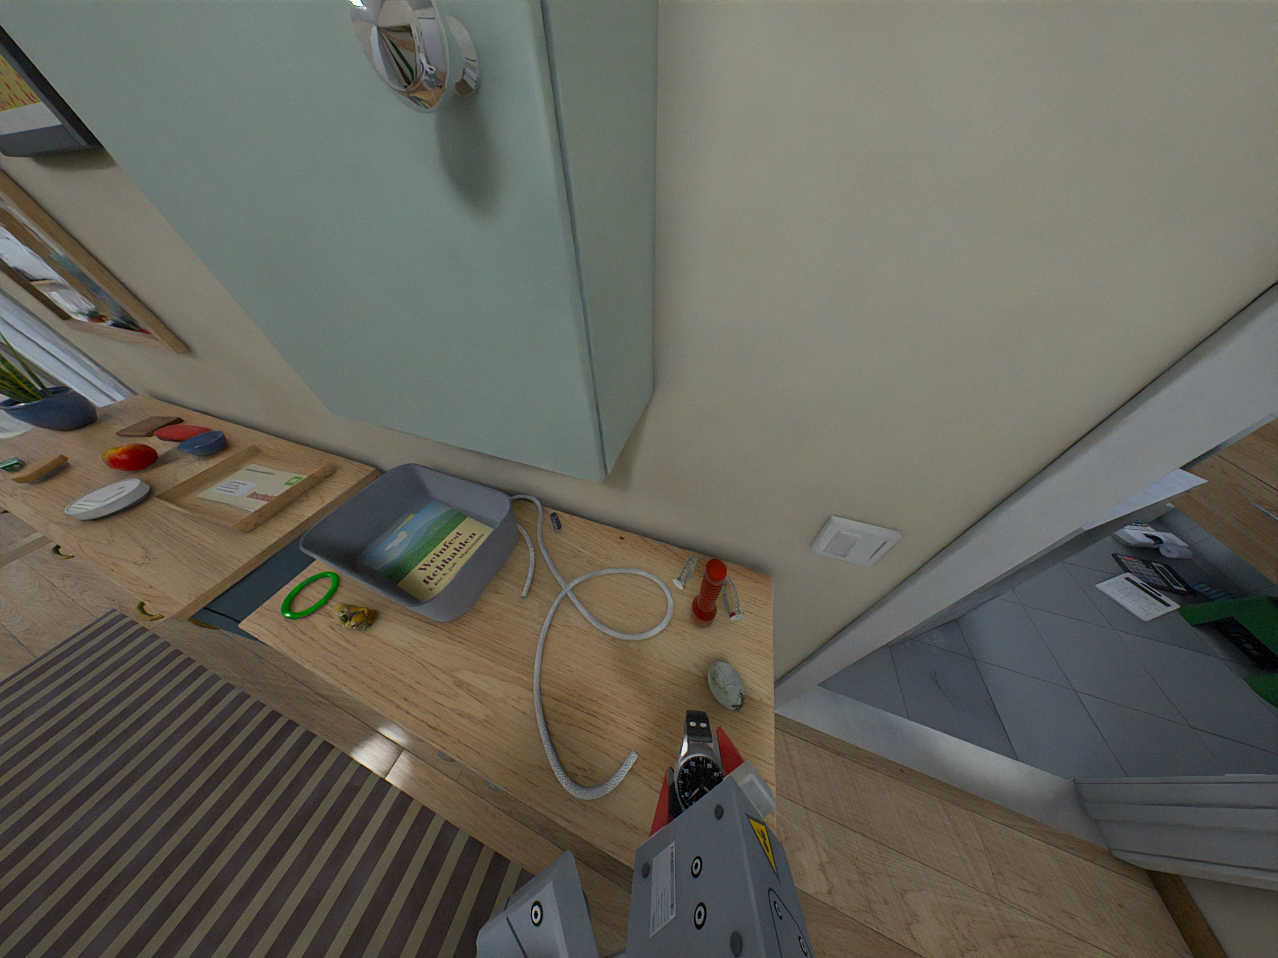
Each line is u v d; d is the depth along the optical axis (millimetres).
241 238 213
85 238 593
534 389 210
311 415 769
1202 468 1218
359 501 541
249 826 869
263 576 642
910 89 177
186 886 795
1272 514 1027
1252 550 1074
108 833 864
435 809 891
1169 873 754
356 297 212
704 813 186
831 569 472
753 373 316
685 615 463
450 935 736
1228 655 1144
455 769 951
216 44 138
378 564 526
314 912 763
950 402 273
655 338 328
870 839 836
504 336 190
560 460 254
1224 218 170
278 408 813
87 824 877
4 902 782
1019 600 1307
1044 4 149
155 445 902
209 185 192
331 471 790
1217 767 927
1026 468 286
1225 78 146
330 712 1062
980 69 166
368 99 132
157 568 600
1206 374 201
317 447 905
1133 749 959
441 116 126
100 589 1414
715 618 460
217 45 138
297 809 892
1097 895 765
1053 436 263
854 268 236
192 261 522
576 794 323
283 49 130
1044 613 1266
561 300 161
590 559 537
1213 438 220
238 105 153
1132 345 213
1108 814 820
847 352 275
